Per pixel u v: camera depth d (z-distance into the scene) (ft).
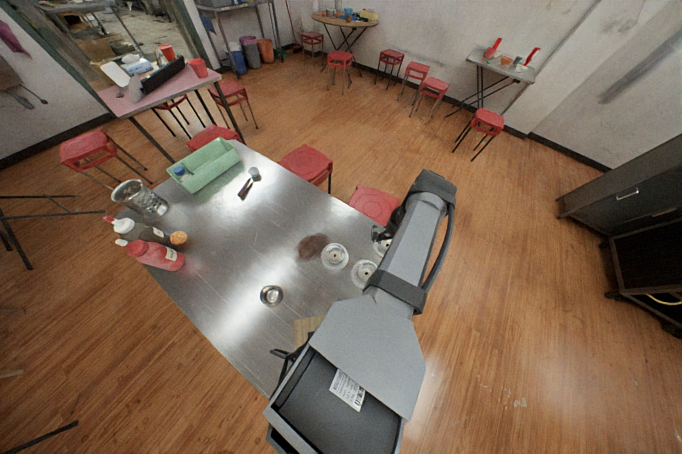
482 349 3.543
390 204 3.466
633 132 5.883
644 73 4.954
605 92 5.703
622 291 3.913
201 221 2.050
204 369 3.086
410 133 7.276
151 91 3.435
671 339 3.762
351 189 5.526
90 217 4.442
